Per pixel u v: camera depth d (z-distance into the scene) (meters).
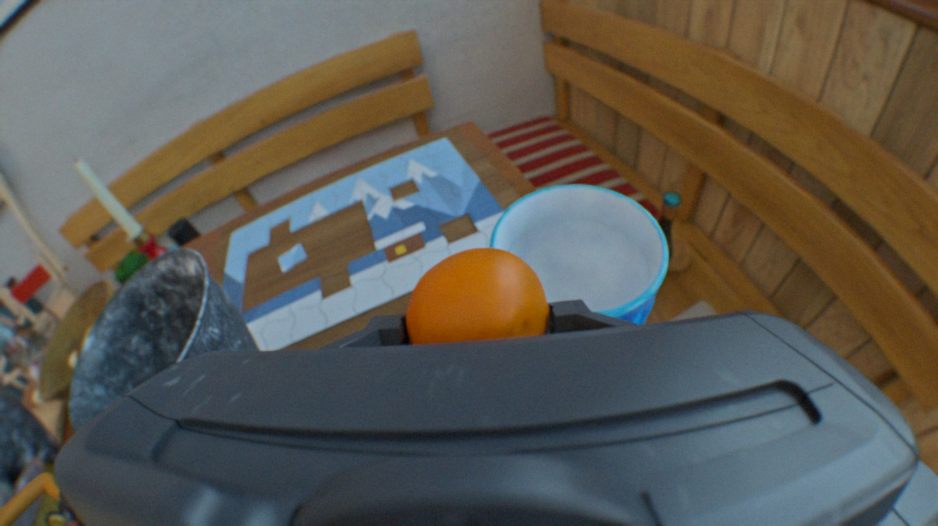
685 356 0.074
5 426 0.158
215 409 0.068
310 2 0.655
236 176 0.851
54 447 0.225
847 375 0.051
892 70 0.200
